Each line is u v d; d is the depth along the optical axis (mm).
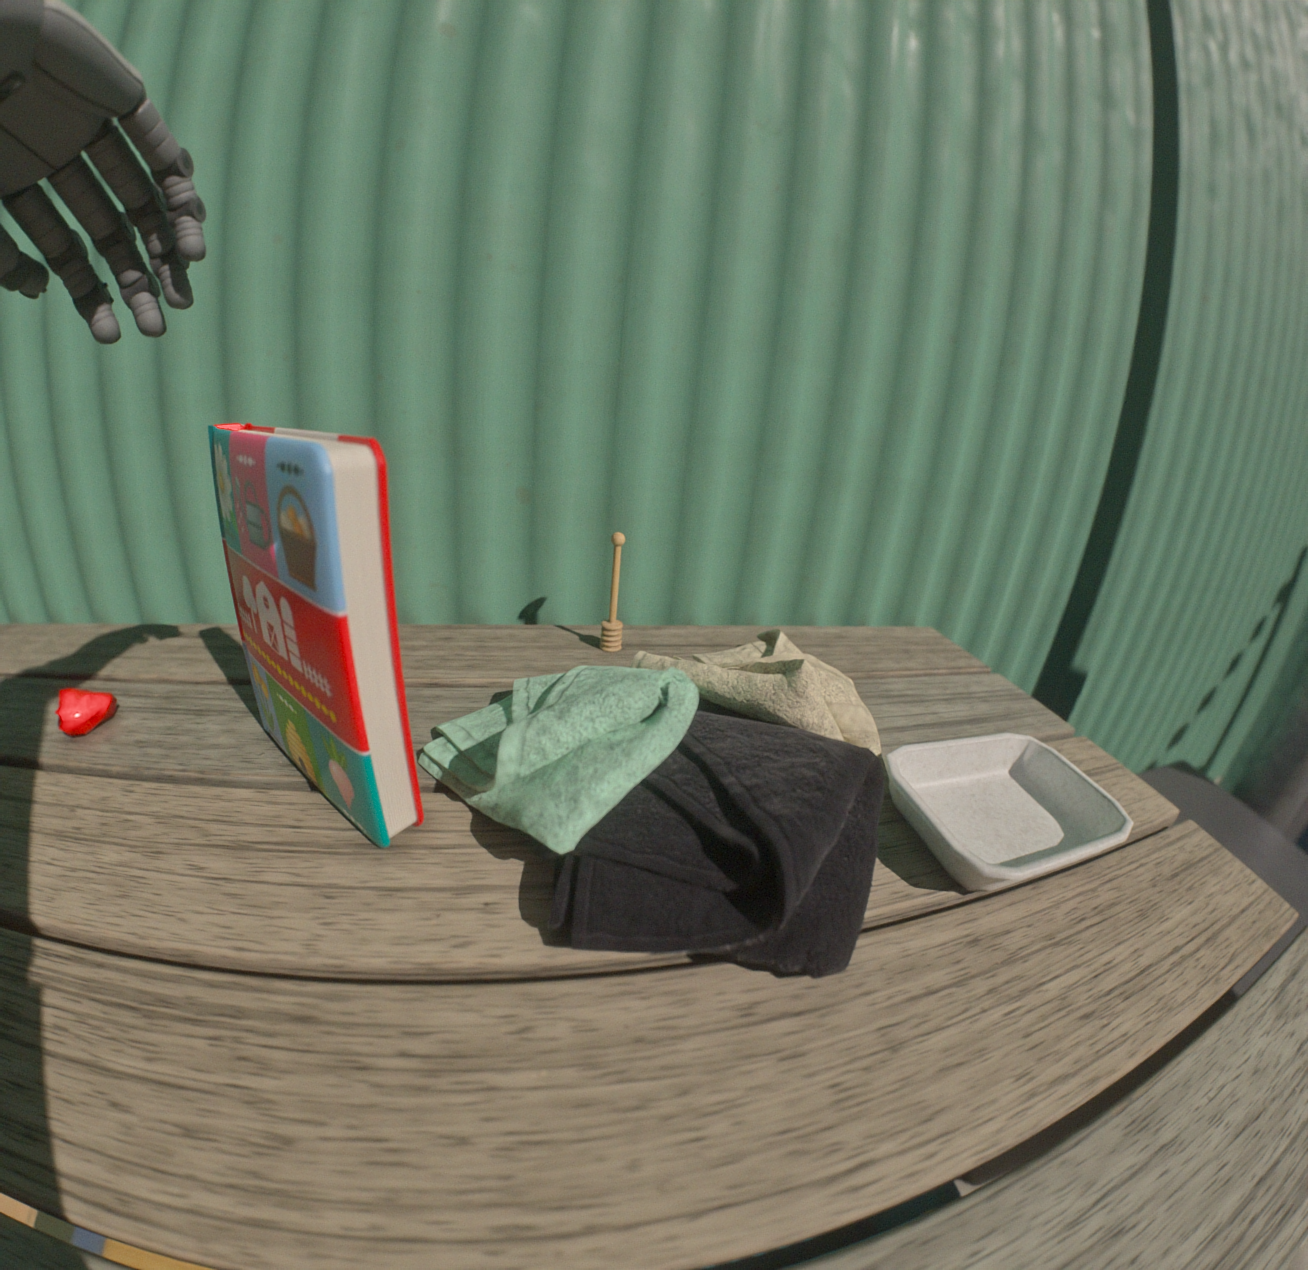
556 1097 153
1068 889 247
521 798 251
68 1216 61
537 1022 180
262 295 373
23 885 165
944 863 261
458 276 406
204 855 221
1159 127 404
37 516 384
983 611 672
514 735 254
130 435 387
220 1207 90
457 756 306
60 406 349
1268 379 600
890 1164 130
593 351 461
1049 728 416
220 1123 115
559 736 255
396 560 495
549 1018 183
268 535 210
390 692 227
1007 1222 102
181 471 411
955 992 195
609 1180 128
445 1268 94
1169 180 434
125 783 250
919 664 522
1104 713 847
